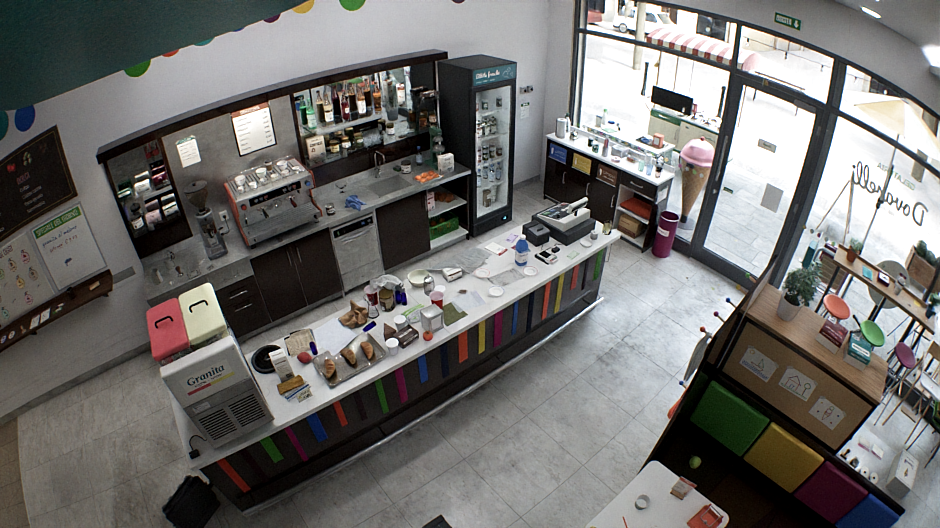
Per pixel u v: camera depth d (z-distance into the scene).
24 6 0.068
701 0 3.422
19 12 0.068
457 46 4.476
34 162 2.214
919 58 1.719
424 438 3.094
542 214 3.580
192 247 3.575
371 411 2.750
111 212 2.952
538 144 6.017
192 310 1.864
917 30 1.094
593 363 3.639
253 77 3.327
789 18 2.751
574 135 5.190
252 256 3.485
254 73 3.316
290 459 2.468
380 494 2.708
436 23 4.182
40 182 2.322
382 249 4.405
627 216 5.008
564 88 5.344
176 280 3.185
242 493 2.322
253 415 2.029
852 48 2.365
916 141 2.762
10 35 0.080
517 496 2.692
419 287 3.083
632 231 4.959
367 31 3.782
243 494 2.331
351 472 2.840
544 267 3.240
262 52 3.269
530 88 5.362
